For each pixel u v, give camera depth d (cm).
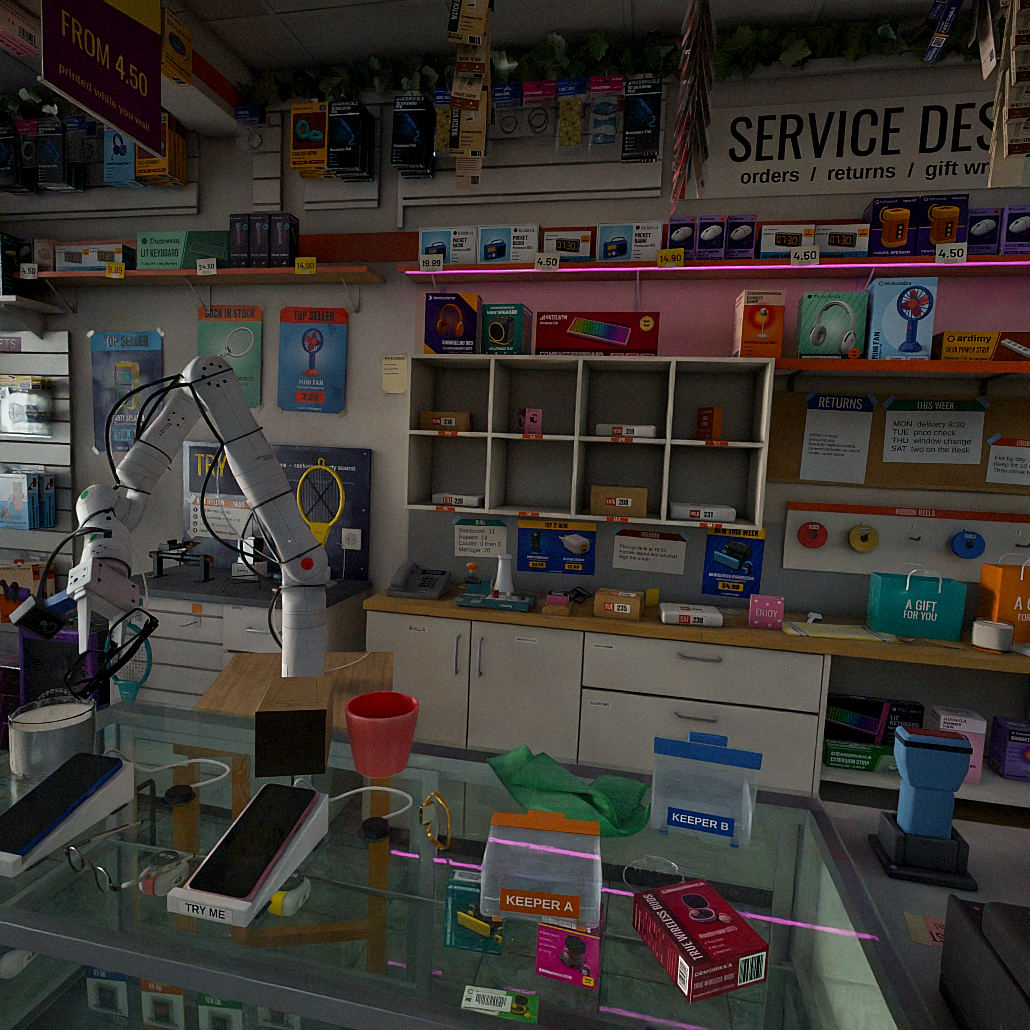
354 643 257.2
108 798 81.8
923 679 225.2
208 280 262.9
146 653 242.4
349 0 214.8
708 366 217.3
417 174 243.2
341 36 233.9
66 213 281.1
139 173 257.0
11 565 284.3
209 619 235.6
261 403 270.6
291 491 137.1
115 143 258.0
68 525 293.7
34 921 64.8
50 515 290.1
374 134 249.1
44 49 138.8
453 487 255.2
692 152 182.3
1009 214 196.7
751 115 223.1
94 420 288.2
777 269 215.1
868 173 217.1
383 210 253.4
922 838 80.9
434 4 215.0
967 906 61.1
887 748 205.1
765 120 222.3
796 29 213.7
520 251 228.2
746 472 232.1
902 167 214.9
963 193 212.4
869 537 220.0
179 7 218.3
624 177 232.1
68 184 267.4
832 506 225.9
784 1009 97.2
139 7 164.0
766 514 232.9
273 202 260.8
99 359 285.2
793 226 209.3
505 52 227.7
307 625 140.1
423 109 231.4
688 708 204.5
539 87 225.4
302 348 264.8
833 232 208.1
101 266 264.5
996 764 205.7
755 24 218.0
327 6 218.2
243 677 148.3
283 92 251.4
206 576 253.2
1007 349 197.1
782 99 221.2
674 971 59.4
